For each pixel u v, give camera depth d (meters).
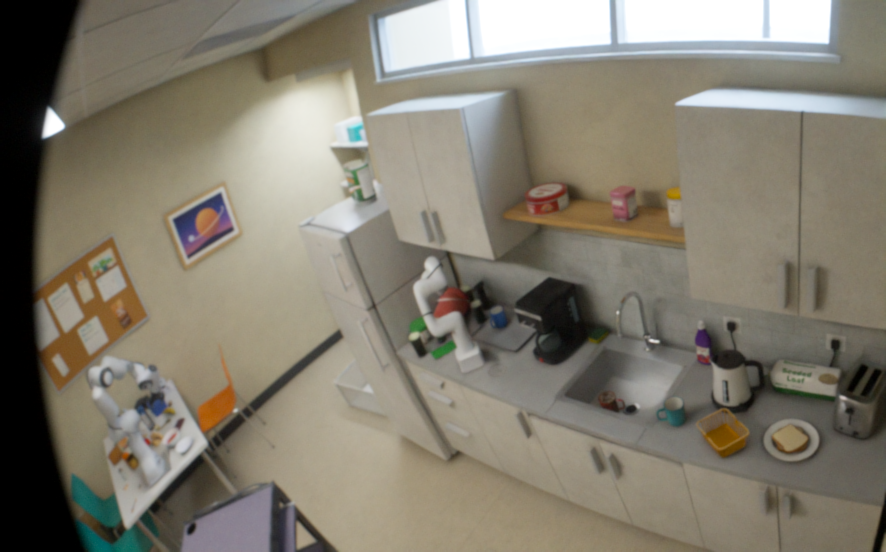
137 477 0.840
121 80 0.624
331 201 3.025
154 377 1.080
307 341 2.865
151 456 0.928
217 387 1.929
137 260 1.230
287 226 2.597
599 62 1.677
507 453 2.191
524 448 2.098
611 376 2.291
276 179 2.428
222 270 1.999
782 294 1.560
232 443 1.953
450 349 2.084
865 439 1.846
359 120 2.971
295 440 2.211
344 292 1.720
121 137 0.980
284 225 2.566
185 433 1.242
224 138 1.875
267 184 2.348
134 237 1.194
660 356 2.203
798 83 1.585
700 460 1.711
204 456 1.267
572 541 2.169
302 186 2.698
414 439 2.430
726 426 1.861
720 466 1.695
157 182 1.347
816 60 1.516
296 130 2.537
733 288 1.633
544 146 1.908
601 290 2.216
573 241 2.111
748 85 1.621
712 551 2.239
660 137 1.782
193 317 1.736
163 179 1.395
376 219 1.847
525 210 1.884
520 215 1.840
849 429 1.830
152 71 0.845
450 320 1.872
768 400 2.008
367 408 2.609
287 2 1.063
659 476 1.878
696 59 1.608
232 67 1.798
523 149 1.920
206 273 1.851
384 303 1.946
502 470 2.330
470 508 2.203
